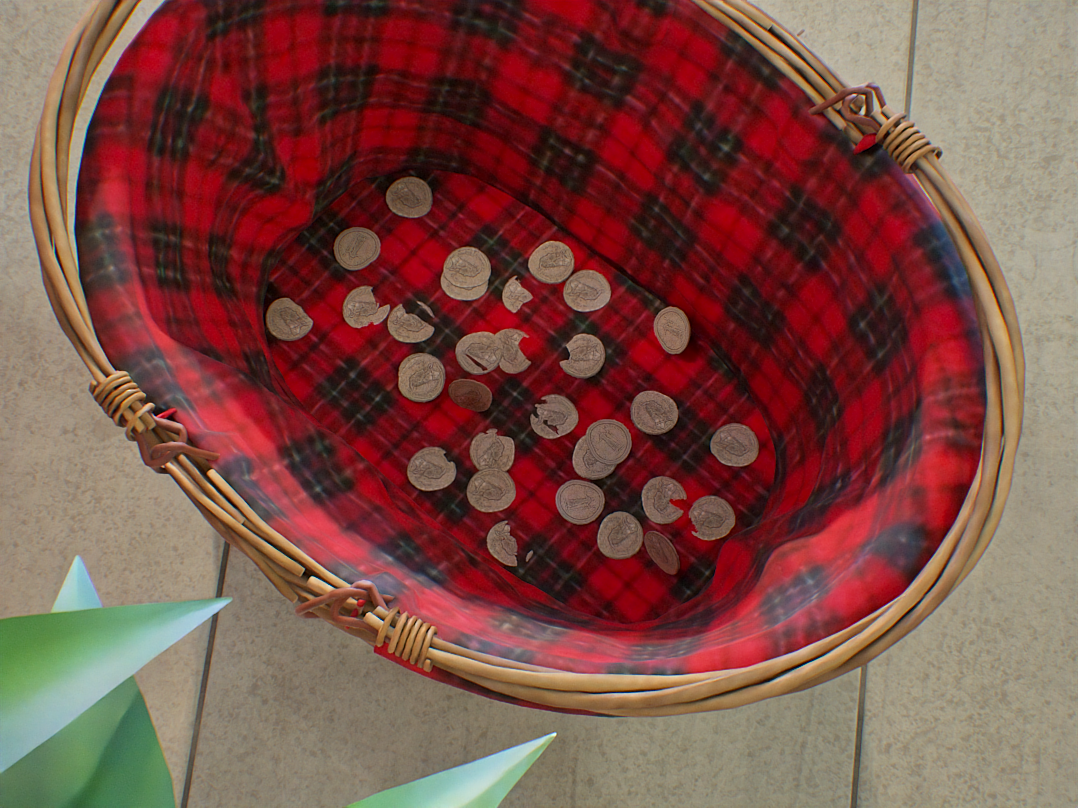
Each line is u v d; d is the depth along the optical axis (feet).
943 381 3.046
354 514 3.185
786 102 3.195
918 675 3.482
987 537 2.936
